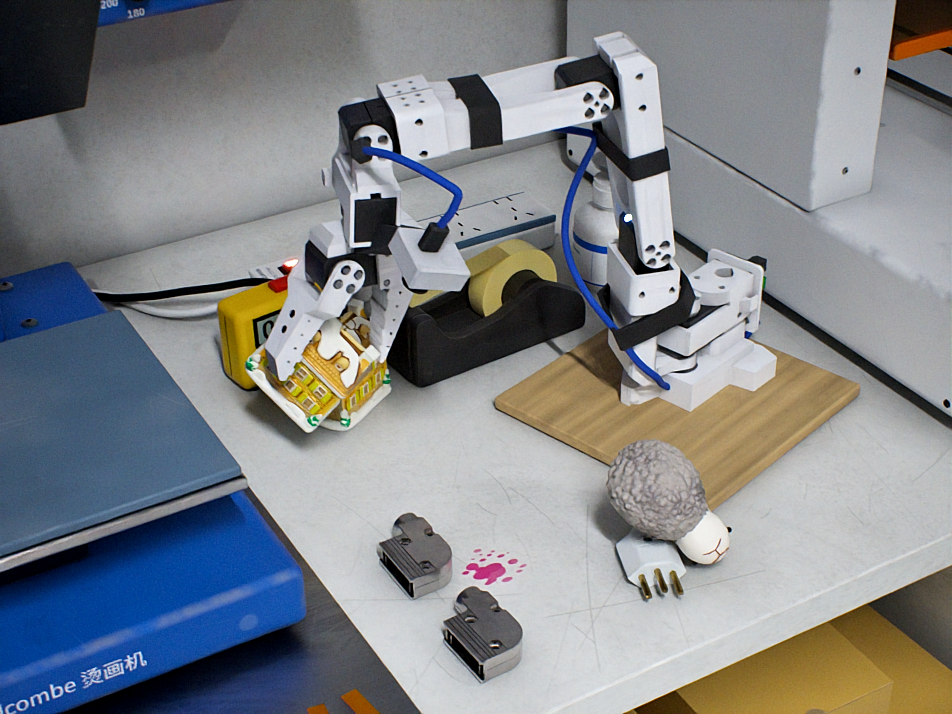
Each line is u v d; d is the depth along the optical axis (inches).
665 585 36.06
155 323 47.24
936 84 51.45
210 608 33.68
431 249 34.99
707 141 47.31
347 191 36.12
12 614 33.39
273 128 51.69
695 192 48.63
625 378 42.45
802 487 39.91
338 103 52.50
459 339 43.91
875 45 42.29
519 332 45.08
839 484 39.99
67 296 44.67
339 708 33.63
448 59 53.88
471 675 34.46
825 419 42.14
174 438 34.29
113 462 33.58
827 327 44.79
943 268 41.25
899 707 51.89
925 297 40.84
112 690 33.35
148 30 47.91
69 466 33.49
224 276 49.58
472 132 36.04
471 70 54.57
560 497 39.74
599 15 50.52
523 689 34.07
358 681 34.30
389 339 39.48
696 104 47.27
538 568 37.44
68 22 33.05
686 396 41.96
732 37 44.81
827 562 37.44
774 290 46.50
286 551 35.05
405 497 39.85
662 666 34.78
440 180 33.98
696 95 47.13
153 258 50.65
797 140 43.58
